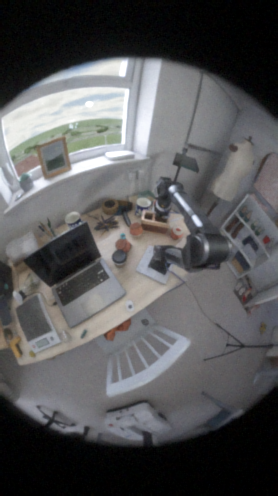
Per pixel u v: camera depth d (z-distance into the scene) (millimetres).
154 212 615
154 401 587
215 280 1387
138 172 715
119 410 438
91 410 418
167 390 680
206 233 204
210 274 1426
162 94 234
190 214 248
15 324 360
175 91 204
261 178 618
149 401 589
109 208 720
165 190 363
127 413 378
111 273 564
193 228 242
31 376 498
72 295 491
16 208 383
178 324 1109
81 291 506
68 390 557
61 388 548
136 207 724
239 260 1346
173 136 572
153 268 591
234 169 669
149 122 431
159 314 1158
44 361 707
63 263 474
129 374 802
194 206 270
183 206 277
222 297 1272
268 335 849
